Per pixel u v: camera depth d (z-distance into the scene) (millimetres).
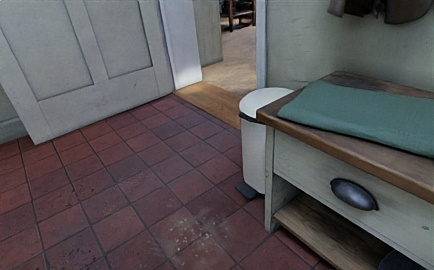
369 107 579
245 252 844
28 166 1339
